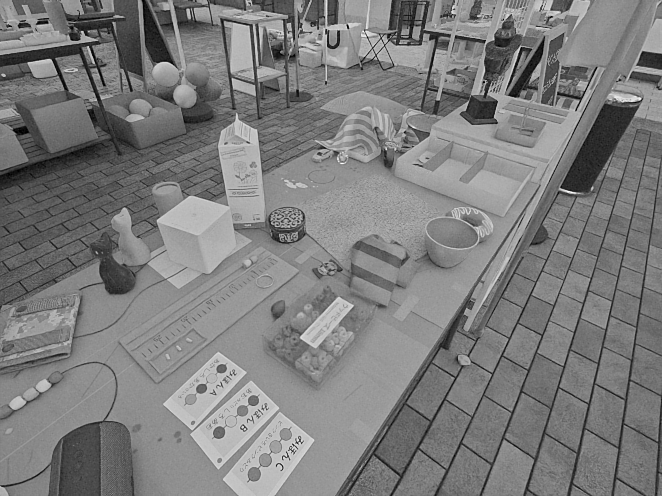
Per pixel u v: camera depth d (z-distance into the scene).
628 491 1.038
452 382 1.281
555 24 2.664
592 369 1.335
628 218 2.095
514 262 1.173
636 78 4.385
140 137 2.527
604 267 1.765
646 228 2.025
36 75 3.693
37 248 1.745
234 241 0.724
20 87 3.483
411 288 0.667
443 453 1.100
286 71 3.076
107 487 0.355
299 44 4.453
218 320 0.592
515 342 1.415
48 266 1.656
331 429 0.471
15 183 2.181
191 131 2.830
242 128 0.684
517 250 1.147
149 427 0.466
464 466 1.074
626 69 0.981
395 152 1.090
